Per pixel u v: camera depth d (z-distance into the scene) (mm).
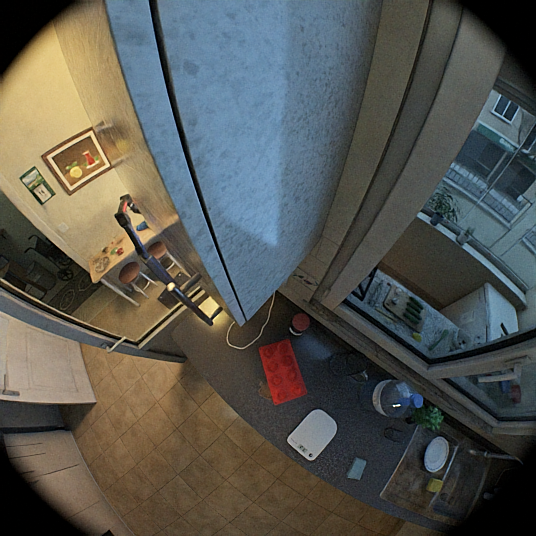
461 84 84
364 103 189
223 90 65
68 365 1078
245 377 727
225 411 1248
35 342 818
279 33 56
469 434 386
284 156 139
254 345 819
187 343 813
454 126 127
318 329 864
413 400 383
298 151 151
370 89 168
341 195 340
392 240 324
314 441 535
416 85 134
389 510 270
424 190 218
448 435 430
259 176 131
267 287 323
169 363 1474
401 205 266
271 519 633
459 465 357
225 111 75
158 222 199
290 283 786
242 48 53
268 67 71
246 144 101
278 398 652
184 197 92
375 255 382
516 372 146
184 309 1027
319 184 242
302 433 560
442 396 464
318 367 750
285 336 846
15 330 645
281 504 729
